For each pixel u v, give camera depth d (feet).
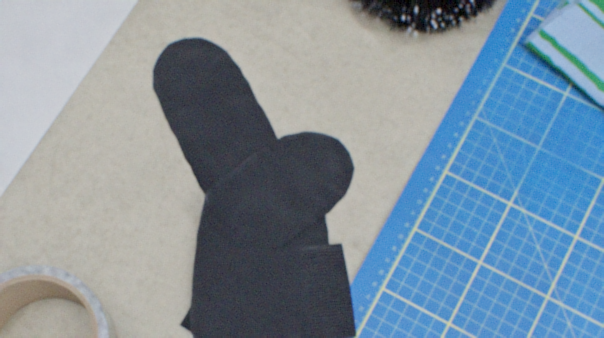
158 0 1.889
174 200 1.740
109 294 1.681
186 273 1.691
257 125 1.777
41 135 1.788
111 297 1.679
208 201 1.702
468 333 1.632
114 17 1.873
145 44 1.854
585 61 1.752
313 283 1.660
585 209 1.706
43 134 1.788
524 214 1.705
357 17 1.865
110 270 1.696
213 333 1.618
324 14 1.869
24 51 1.851
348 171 1.741
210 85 1.811
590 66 1.748
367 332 1.636
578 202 1.711
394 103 1.798
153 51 1.848
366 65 1.827
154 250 1.708
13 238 1.721
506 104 1.781
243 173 1.734
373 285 1.664
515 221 1.700
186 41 1.847
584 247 1.681
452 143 1.755
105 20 1.871
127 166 1.766
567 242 1.685
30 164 1.771
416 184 1.729
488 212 1.707
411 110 1.792
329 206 1.715
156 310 1.669
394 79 1.816
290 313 1.642
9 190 1.754
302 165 1.741
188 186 1.749
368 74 1.820
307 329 1.636
